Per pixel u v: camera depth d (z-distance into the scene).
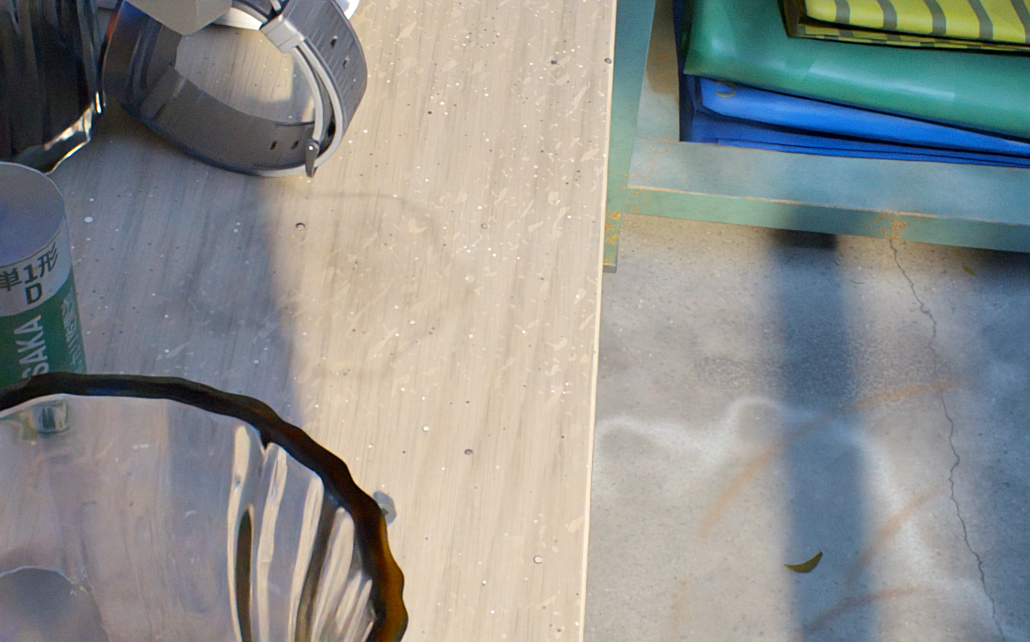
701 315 1.623
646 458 1.514
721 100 1.583
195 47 0.577
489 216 0.536
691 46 1.560
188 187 0.535
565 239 0.532
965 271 1.683
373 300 0.511
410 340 0.502
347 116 0.519
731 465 1.515
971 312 1.649
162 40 0.516
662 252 1.672
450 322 0.508
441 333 0.505
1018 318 1.648
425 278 0.518
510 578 0.453
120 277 0.510
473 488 0.471
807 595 1.435
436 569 0.454
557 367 0.500
